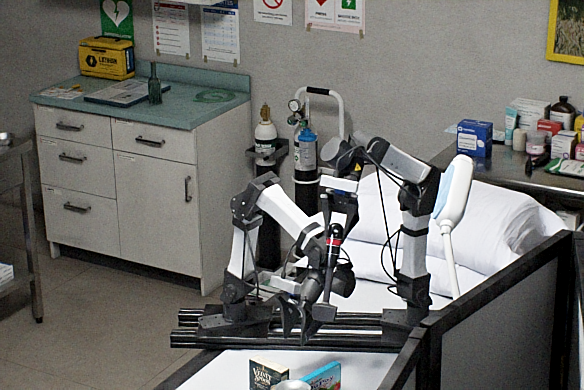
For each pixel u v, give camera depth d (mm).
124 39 5821
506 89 4902
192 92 5562
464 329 1759
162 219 5448
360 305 3492
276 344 3252
